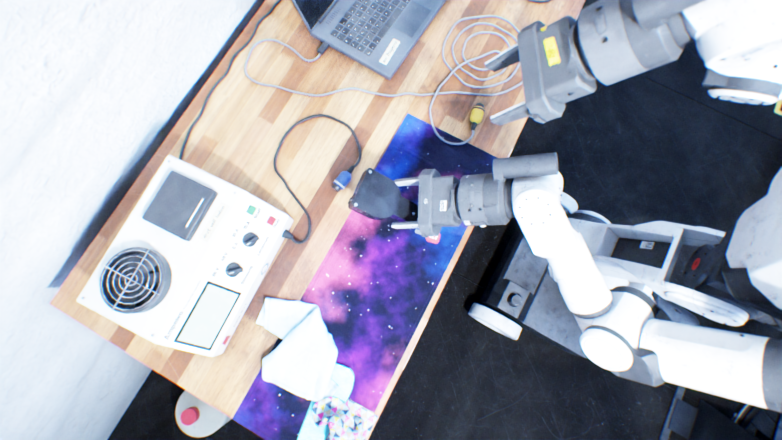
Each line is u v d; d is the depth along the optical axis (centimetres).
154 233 71.7
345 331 80.9
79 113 74.6
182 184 72.0
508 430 153.2
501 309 143.1
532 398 155.9
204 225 72.1
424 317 81.7
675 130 182.8
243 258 75.7
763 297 61.5
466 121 91.9
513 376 157.7
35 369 98.4
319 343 78.0
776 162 179.6
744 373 50.7
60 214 81.9
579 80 43.7
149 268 69.2
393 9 96.7
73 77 67.6
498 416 154.3
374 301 82.3
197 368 79.1
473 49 96.3
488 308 146.4
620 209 173.9
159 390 155.4
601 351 62.9
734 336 54.2
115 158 88.5
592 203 174.4
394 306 82.1
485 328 161.9
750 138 182.2
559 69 45.0
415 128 91.3
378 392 78.3
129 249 68.6
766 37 32.2
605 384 157.3
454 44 96.6
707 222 172.9
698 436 147.8
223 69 94.5
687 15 35.6
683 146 181.0
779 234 56.2
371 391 78.3
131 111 86.4
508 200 63.4
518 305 143.5
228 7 98.3
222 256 73.0
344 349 80.1
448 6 99.0
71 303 81.8
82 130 77.4
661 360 58.4
